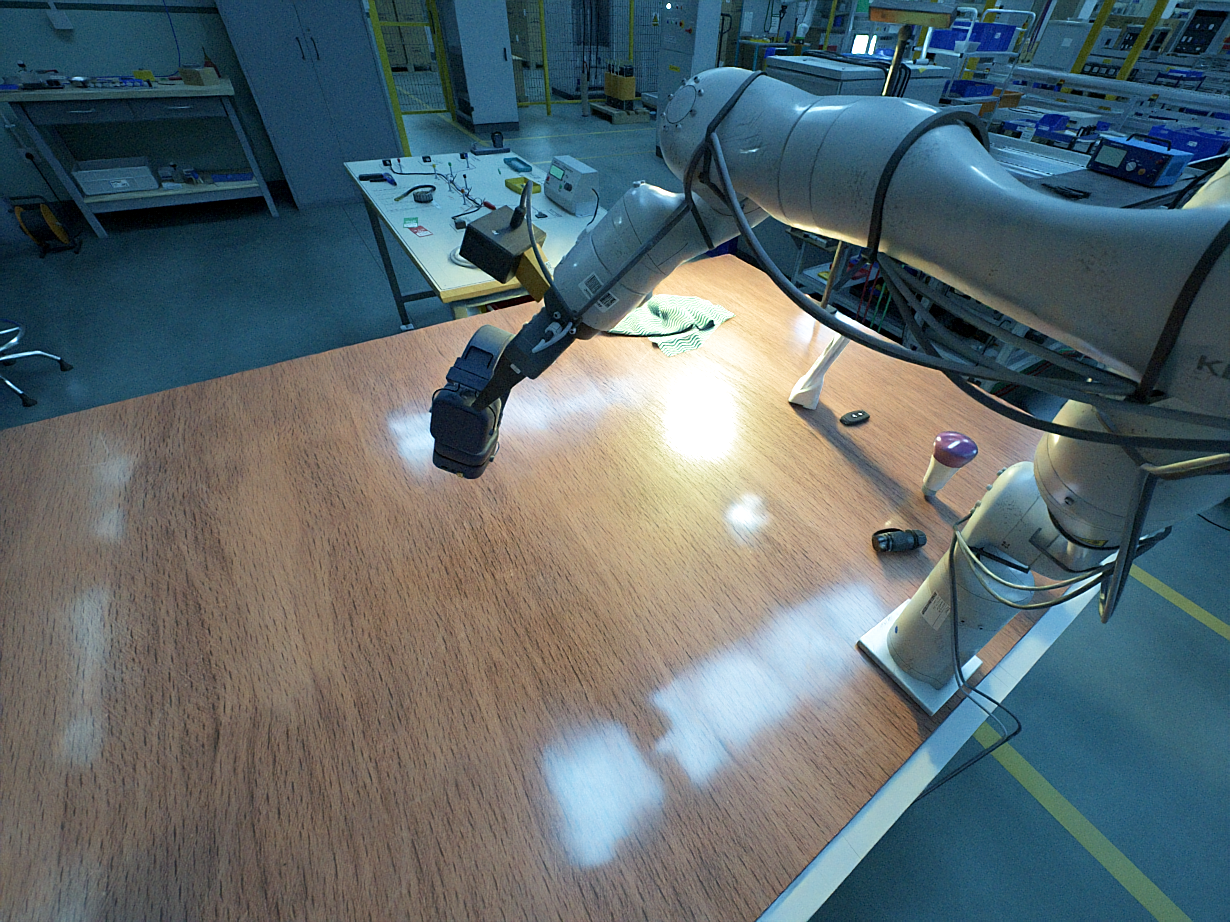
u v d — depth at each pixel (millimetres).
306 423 1002
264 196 3968
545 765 594
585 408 1084
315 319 2978
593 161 5818
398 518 844
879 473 987
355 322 2978
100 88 3218
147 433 957
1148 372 173
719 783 590
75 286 3105
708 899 515
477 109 6323
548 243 1814
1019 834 1317
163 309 2967
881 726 646
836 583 798
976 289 222
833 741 630
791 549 842
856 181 249
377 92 4041
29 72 3100
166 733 596
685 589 775
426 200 2042
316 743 597
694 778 592
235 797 555
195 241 3669
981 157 211
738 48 8428
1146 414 176
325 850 526
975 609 562
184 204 4144
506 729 619
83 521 806
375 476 909
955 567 557
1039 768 1434
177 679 641
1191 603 1866
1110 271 165
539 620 725
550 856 533
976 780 1403
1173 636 1763
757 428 1067
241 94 3963
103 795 550
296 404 1042
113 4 3398
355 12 3711
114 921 480
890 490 955
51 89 3168
